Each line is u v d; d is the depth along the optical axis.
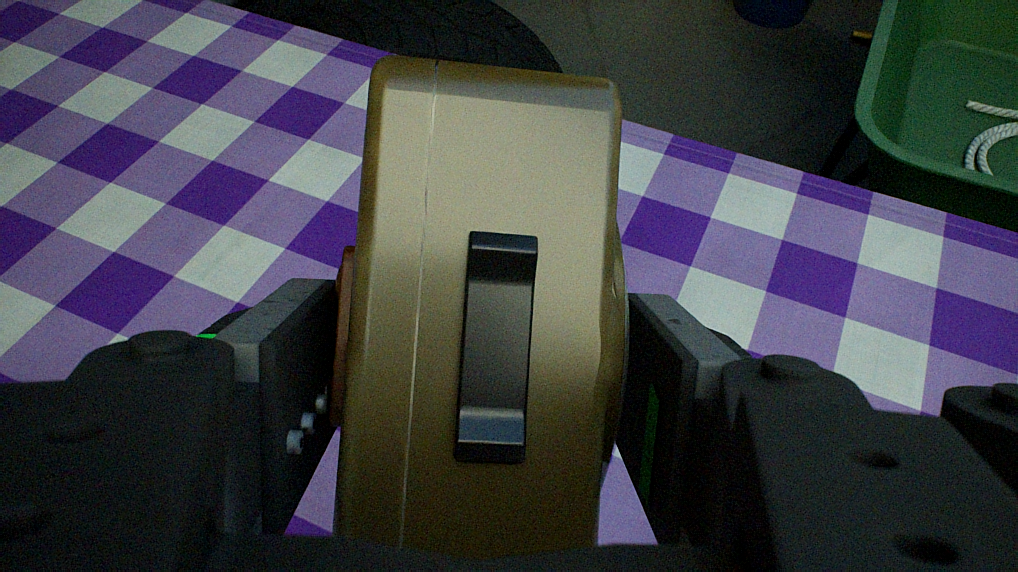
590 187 0.089
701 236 0.392
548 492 0.087
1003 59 1.230
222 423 0.052
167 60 0.484
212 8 0.524
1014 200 0.698
